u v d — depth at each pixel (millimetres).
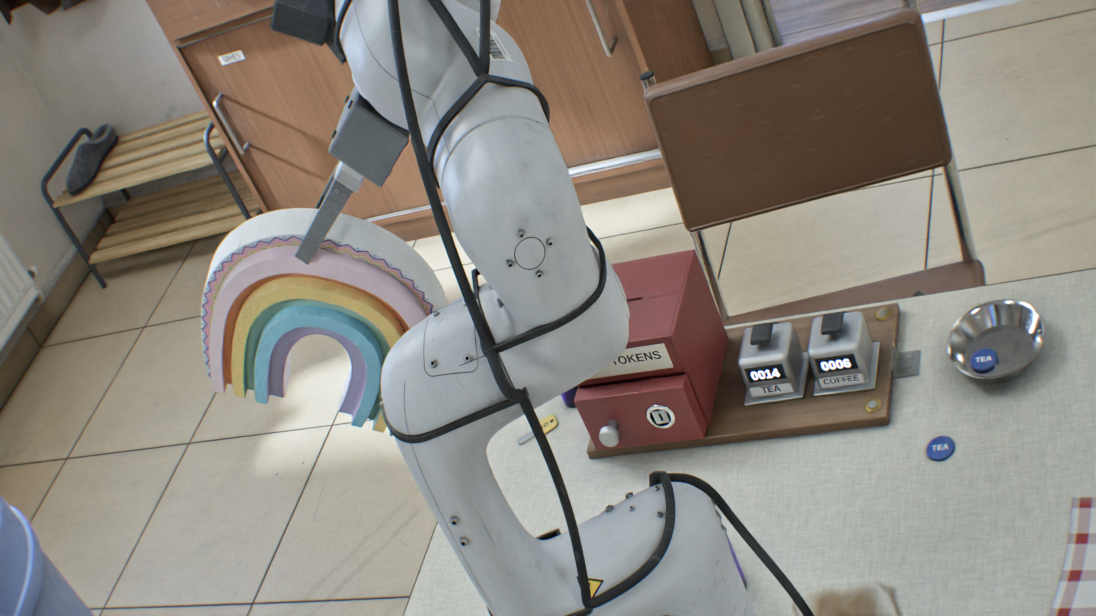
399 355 864
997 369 1305
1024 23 3030
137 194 4267
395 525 2746
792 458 1348
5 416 3818
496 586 922
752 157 1821
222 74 3331
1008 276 2492
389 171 1006
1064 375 1268
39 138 4119
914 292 1837
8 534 1764
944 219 2681
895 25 1688
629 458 1449
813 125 1778
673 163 1853
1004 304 1340
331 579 2712
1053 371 1277
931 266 2603
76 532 3231
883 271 2652
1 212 3949
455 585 1426
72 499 3344
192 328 3690
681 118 1819
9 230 3971
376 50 857
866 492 1276
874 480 1282
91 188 3900
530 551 952
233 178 4019
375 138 993
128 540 3112
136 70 3954
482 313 857
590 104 3113
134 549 3080
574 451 1494
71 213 4211
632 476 1428
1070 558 1123
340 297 1104
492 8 964
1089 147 2642
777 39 3374
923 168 1768
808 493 1306
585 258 820
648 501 970
